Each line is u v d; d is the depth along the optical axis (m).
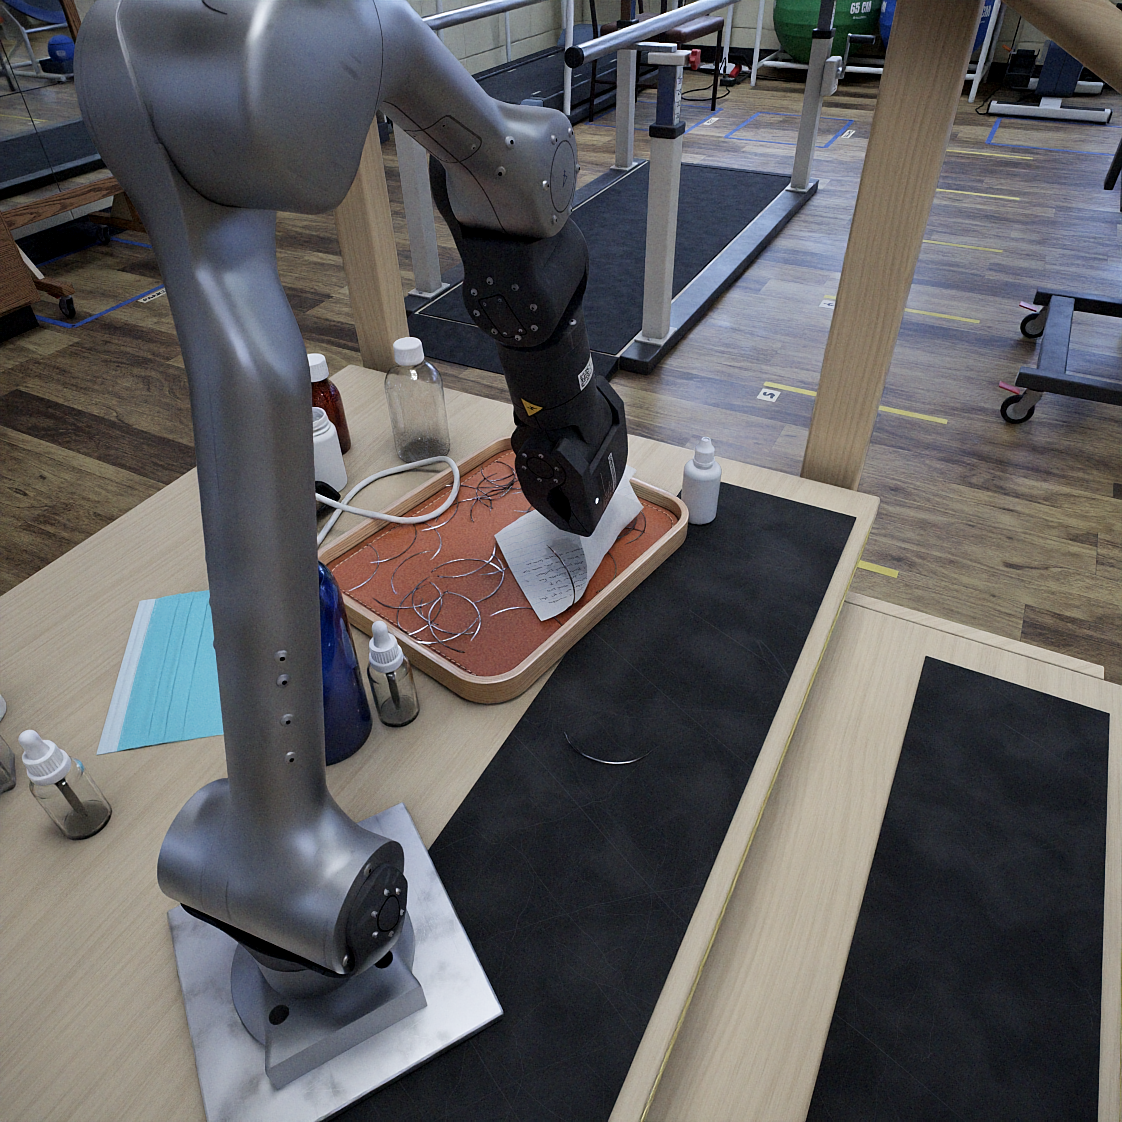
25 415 2.242
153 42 0.249
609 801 0.580
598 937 0.507
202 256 0.284
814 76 3.159
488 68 5.231
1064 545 1.718
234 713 0.360
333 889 0.384
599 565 0.756
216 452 0.309
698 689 0.656
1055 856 0.702
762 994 0.625
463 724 0.638
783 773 0.775
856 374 0.808
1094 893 0.677
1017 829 0.722
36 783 0.531
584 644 0.697
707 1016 0.614
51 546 1.800
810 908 0.675
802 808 0.746
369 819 0.564
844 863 0.704
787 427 2.098
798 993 0.625
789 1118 0.563
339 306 2.747
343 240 1.015
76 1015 0.482
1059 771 0.767
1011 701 0.831
